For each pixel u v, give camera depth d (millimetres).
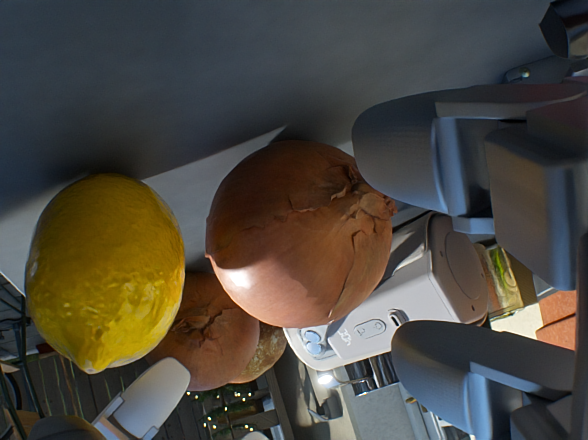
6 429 4013
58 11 144
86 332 187
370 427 2227
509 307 592
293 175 222
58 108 183
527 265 93
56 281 188
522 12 209
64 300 187
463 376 134
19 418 2339
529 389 121
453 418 141
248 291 225
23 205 237
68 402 4464
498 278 598
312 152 231
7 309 3317
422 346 147
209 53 181
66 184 232
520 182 89
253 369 540
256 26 175
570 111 87
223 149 246
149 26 161
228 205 225
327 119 248
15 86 166
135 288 193
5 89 166
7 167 206
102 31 157
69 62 164
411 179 124
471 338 141
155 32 164
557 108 90
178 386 301
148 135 217
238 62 190
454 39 214
